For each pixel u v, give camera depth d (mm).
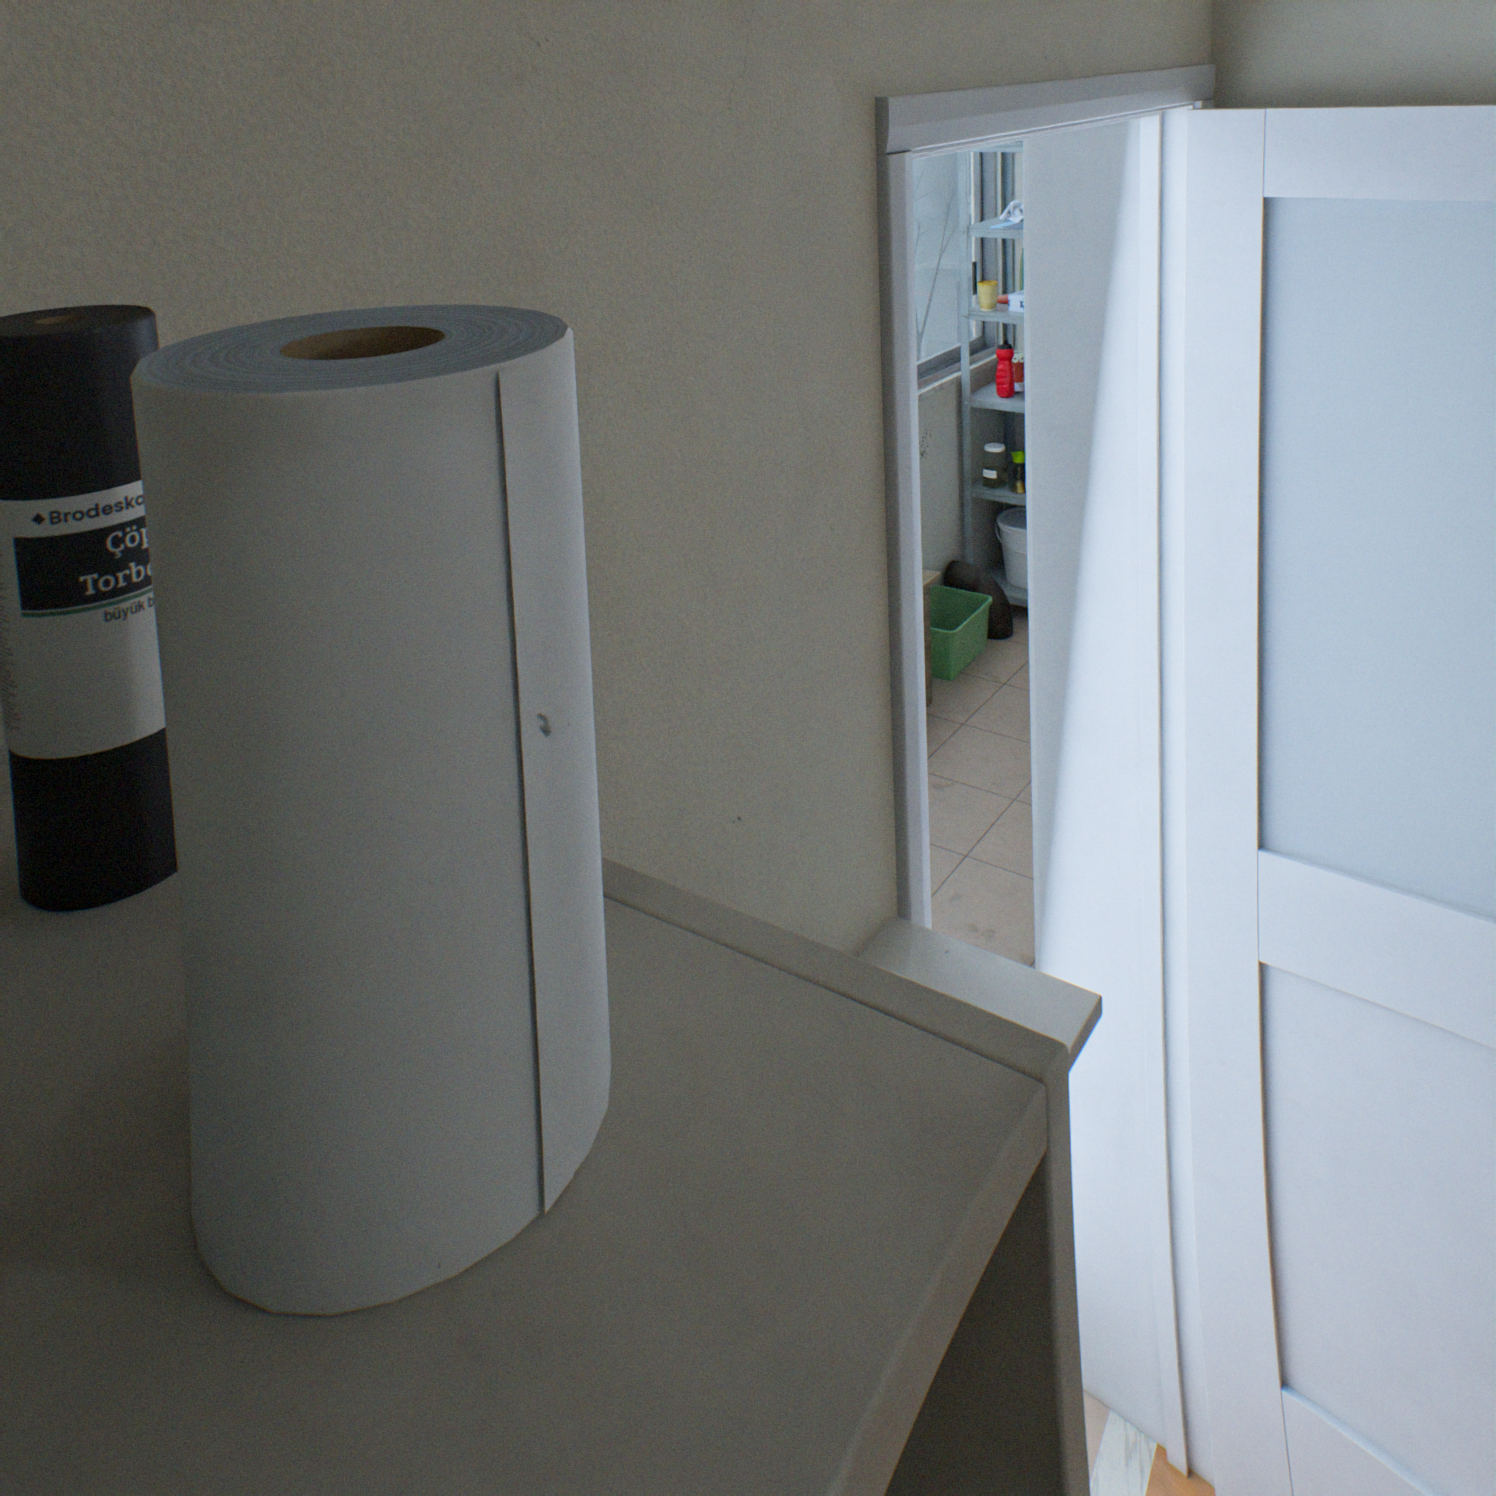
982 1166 385
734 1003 449
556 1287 357
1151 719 2156
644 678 983
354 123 741
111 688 509
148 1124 418
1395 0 1895
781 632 1133
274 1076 349
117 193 635
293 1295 356
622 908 499
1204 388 1992
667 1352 340
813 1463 318
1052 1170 419
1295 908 2046
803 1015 442
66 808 511
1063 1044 427
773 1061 424
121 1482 334
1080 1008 1182
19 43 597
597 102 903
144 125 644
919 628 1318
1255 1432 2223
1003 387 5264
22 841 521
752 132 1055
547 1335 346
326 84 725
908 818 1316
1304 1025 2083
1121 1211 2342
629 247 939
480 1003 355
